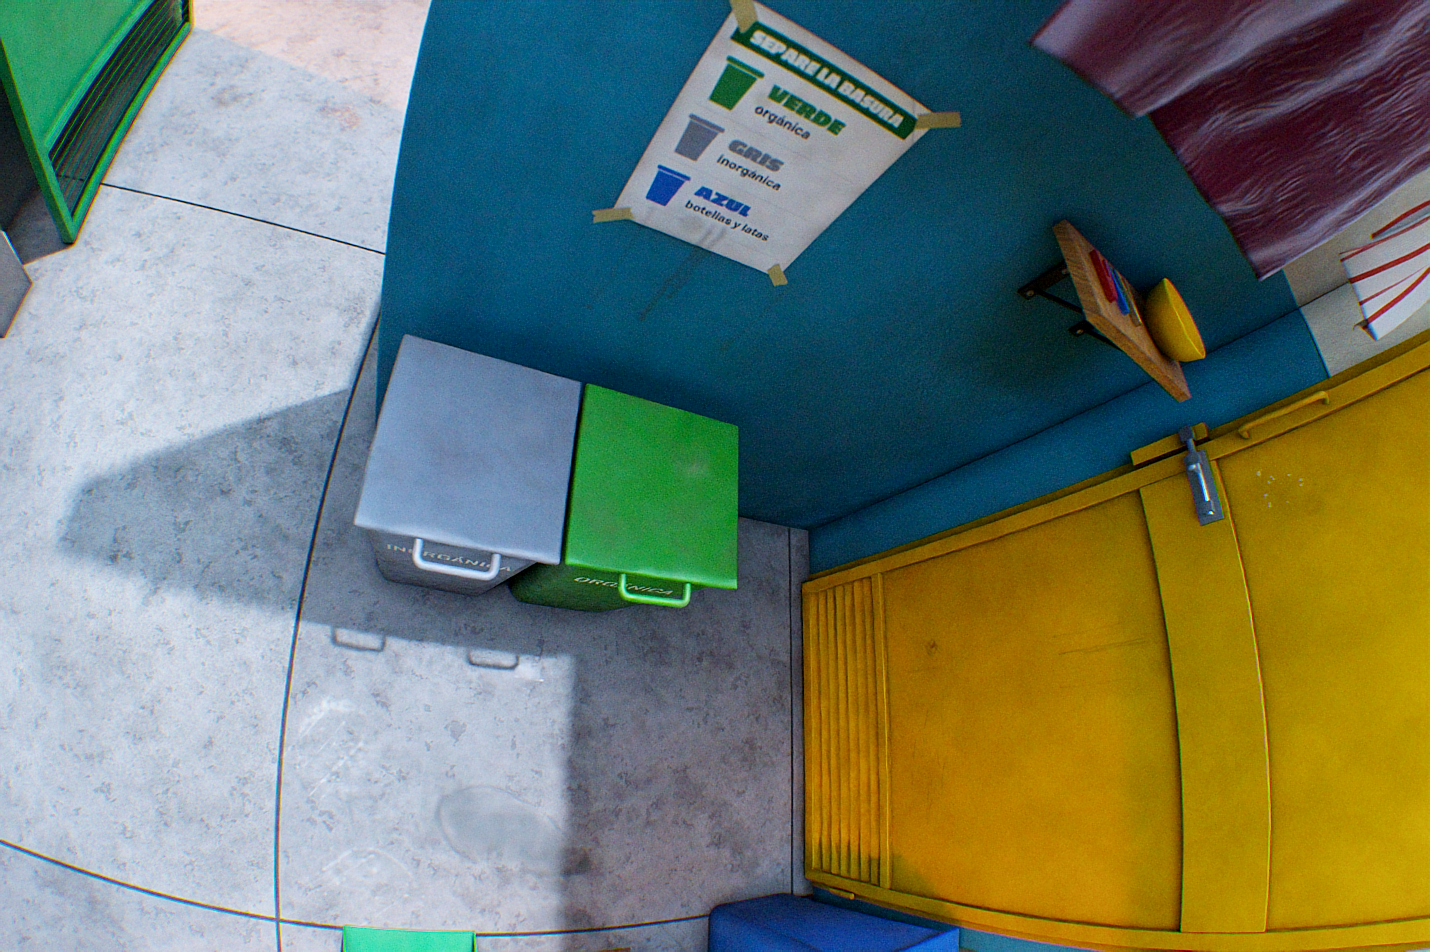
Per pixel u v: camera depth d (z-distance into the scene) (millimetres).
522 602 1180
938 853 995
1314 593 567
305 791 822
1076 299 717
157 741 690
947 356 863
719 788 1265
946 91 460
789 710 1439
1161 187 521
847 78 456
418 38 1518
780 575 1570
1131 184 526
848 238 648
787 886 1252
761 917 1047
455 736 1016
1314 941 378
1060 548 964
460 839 943
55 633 620
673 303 764
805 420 1064
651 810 1164
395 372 704
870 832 1165
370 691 959
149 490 819
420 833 908
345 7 1394
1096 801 768
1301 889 438
